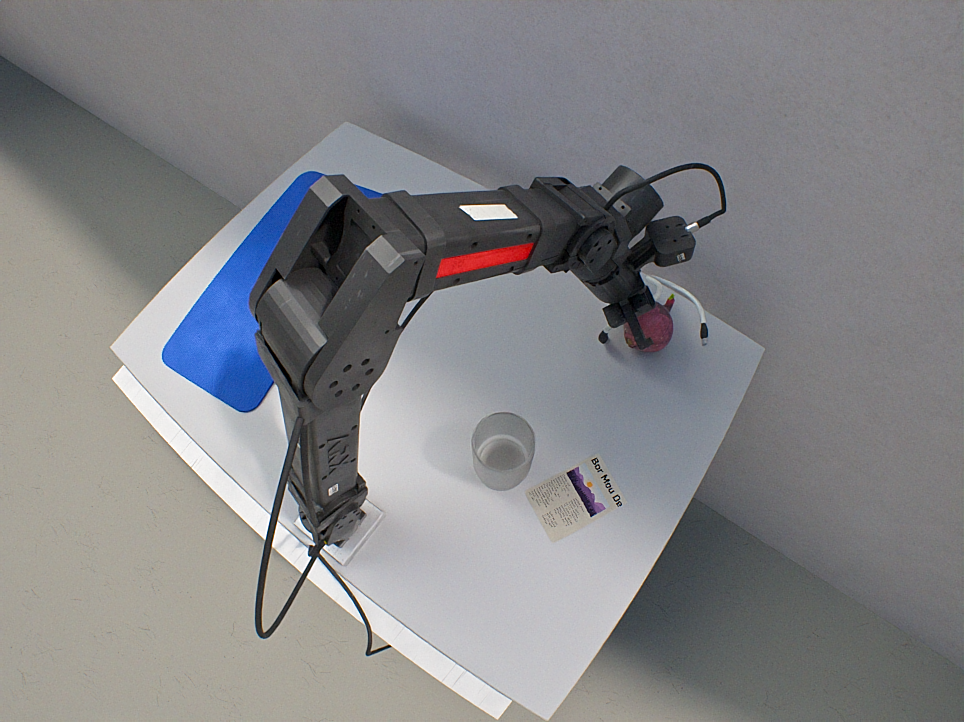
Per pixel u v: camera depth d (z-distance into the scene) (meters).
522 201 0.396
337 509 0.517
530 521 0.648
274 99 1.167
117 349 0.756
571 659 0.574
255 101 1.228
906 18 0.357
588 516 0.649
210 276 0.811
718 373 0.731
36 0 1.575
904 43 0.370
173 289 0.803
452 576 0.620
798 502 1.138
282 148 1.355
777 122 0.525
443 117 0.889
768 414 0.969
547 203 0.421
